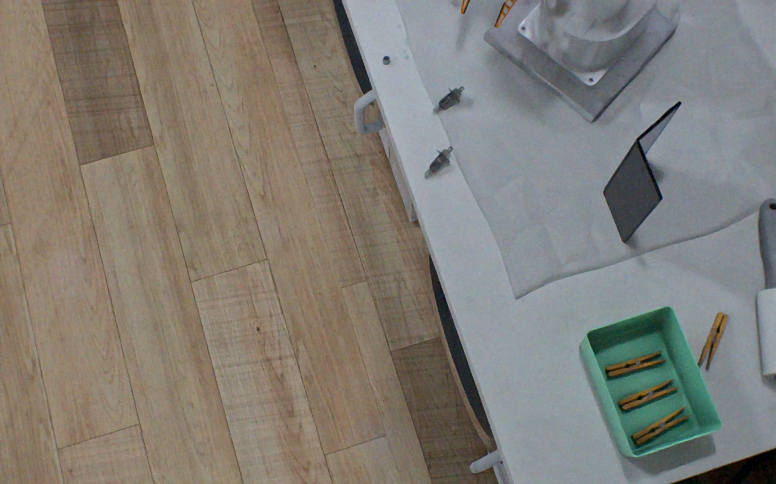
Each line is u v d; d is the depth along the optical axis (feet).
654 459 3.494
